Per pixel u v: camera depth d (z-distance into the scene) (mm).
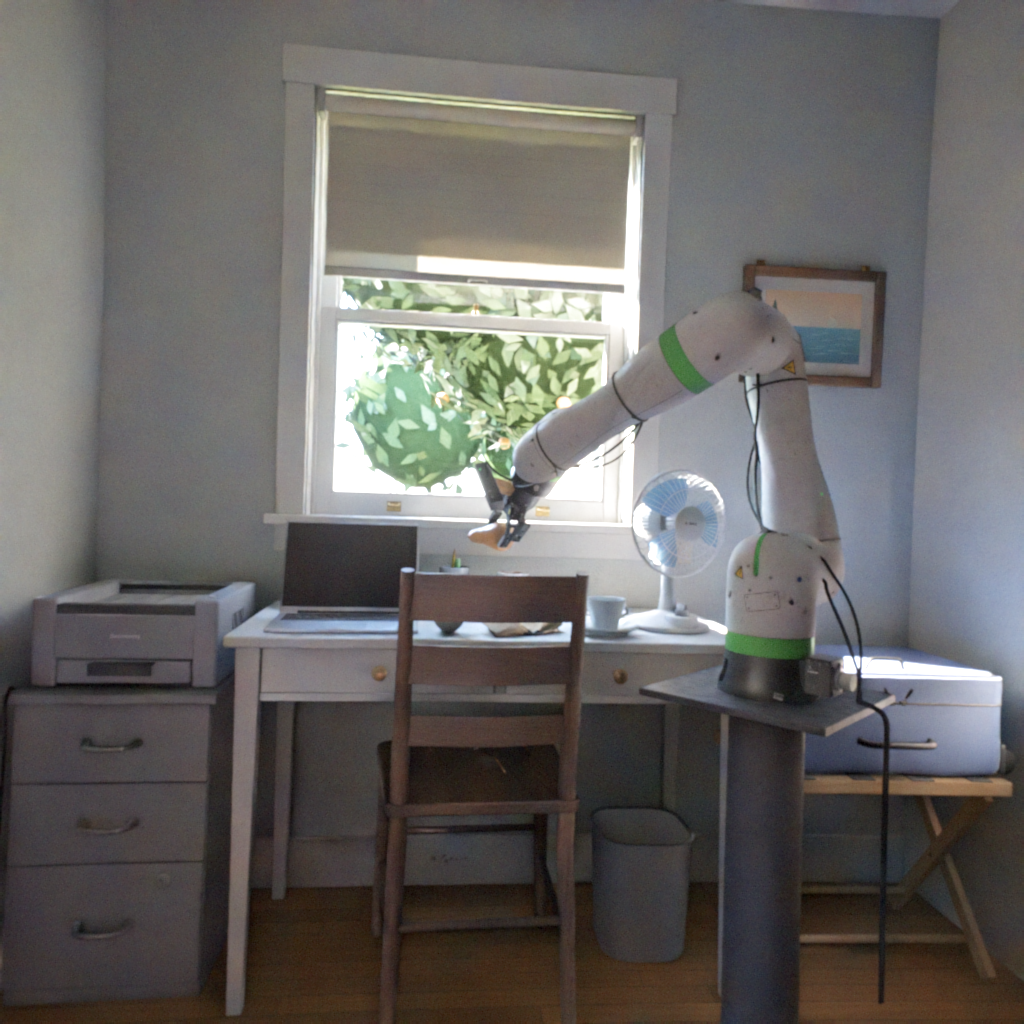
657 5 2192
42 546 1788
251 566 2108
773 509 1418
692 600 2226
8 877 1612
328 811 2137
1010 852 1884
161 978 1643
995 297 1988
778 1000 1240
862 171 2255
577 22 2172
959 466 2093
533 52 2161
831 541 1386
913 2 2201
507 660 1513
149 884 1638
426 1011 1639
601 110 2171
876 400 2270
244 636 1578
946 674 1801
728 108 2216
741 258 2226
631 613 1995
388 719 2149
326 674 1620
